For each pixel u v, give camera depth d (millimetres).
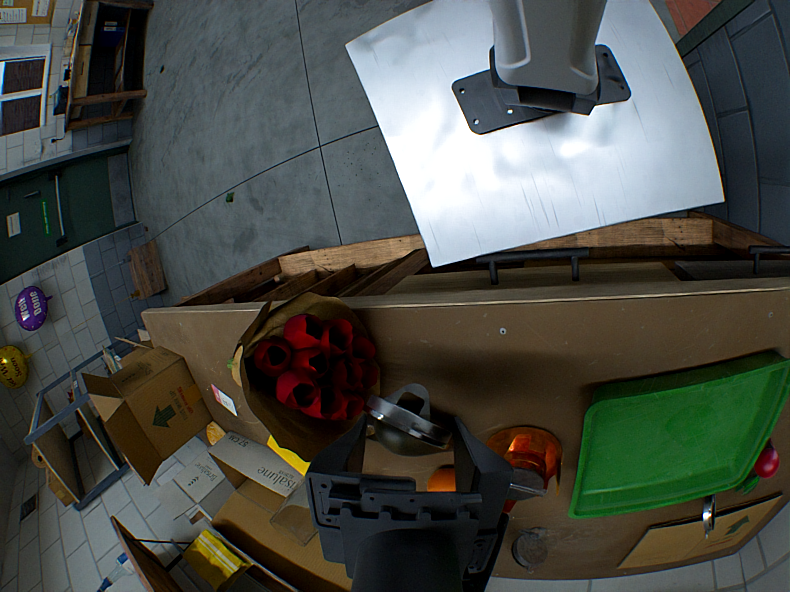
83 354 1723
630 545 338
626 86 204
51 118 1051
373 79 327
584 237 815
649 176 240
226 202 1686
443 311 329
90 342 1817
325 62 1115
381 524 133
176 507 598
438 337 344
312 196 1414
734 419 195
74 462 932
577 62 101
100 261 1953
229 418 701
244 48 1221
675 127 199
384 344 378
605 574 399
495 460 166
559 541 402
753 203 380
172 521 769
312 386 284
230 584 510
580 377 289
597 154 262
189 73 1451
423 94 314
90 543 481
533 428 328
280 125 1335
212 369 628
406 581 95
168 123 1719
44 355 1286
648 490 273
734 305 177
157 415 596
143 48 1590
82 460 1010
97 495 775
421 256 711
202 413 738
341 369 310
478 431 371
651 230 701
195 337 613
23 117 1523
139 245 2396
